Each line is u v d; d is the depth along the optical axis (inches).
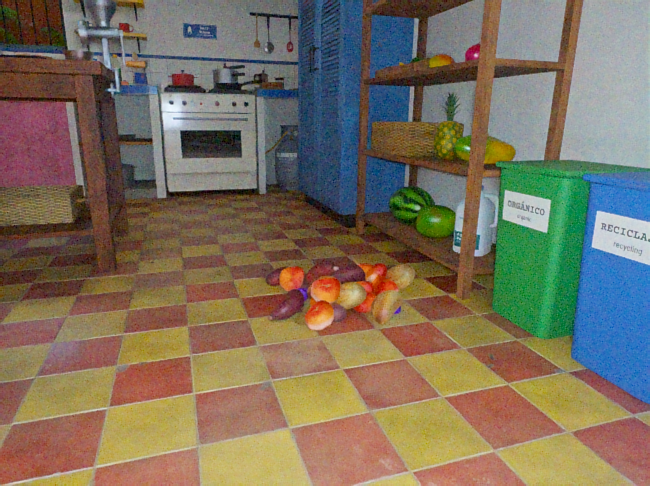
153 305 65.96
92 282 74.68
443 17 93.65
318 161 124.67
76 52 72.35
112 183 99.39
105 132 96.36
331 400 44.39
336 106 108.36
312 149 129.62
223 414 42.11
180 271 80.41
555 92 65.90
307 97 130.53
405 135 85.59
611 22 58.62
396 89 107.44
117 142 97.60
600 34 60.22
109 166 98.32
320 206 132.51
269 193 162.46
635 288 44.02
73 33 151.64
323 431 40.00
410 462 36.53
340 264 85.30
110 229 77.85
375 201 113.45
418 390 46.18
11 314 62.45
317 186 127.26
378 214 106.73
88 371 48.86
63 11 149.30
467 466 36.18
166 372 48.87
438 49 96.21
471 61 62.92
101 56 155.57
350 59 102.19
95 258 87.07
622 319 45.71
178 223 115.92
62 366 49.79
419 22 99.49
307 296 68.26
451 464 36.37
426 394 45.53
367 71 97.73
